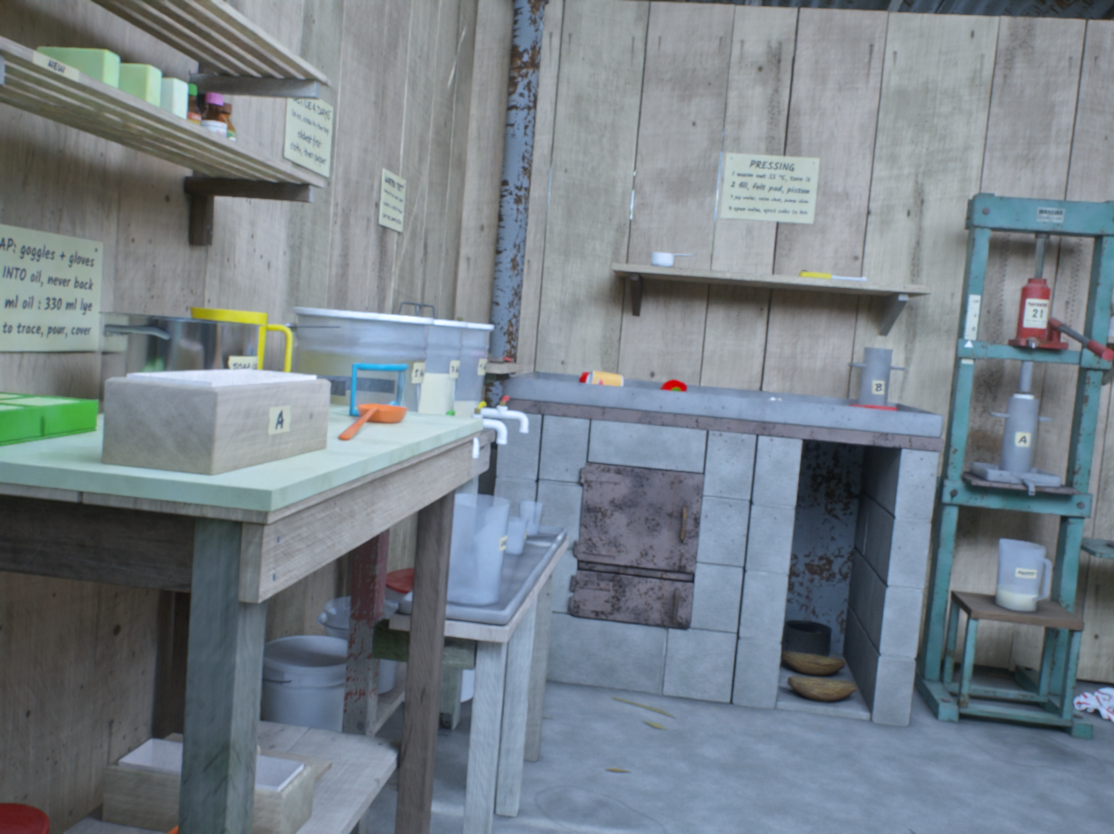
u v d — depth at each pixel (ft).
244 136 6.283
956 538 11.512
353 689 6.047
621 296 11.840
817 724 9.503
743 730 9.198
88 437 3.589
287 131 6.862
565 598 9.980
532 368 12.034
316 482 3.174
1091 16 13.464
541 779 7.838
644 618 9.850
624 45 11.646
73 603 4.938
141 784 4.585
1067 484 10.451
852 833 7.372
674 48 11.573
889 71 11.278
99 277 4.874
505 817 7.177
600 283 11.862
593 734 8.815
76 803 5.124
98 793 5.326
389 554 10.324
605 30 11.664
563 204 11.859
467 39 11.519
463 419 5.519
